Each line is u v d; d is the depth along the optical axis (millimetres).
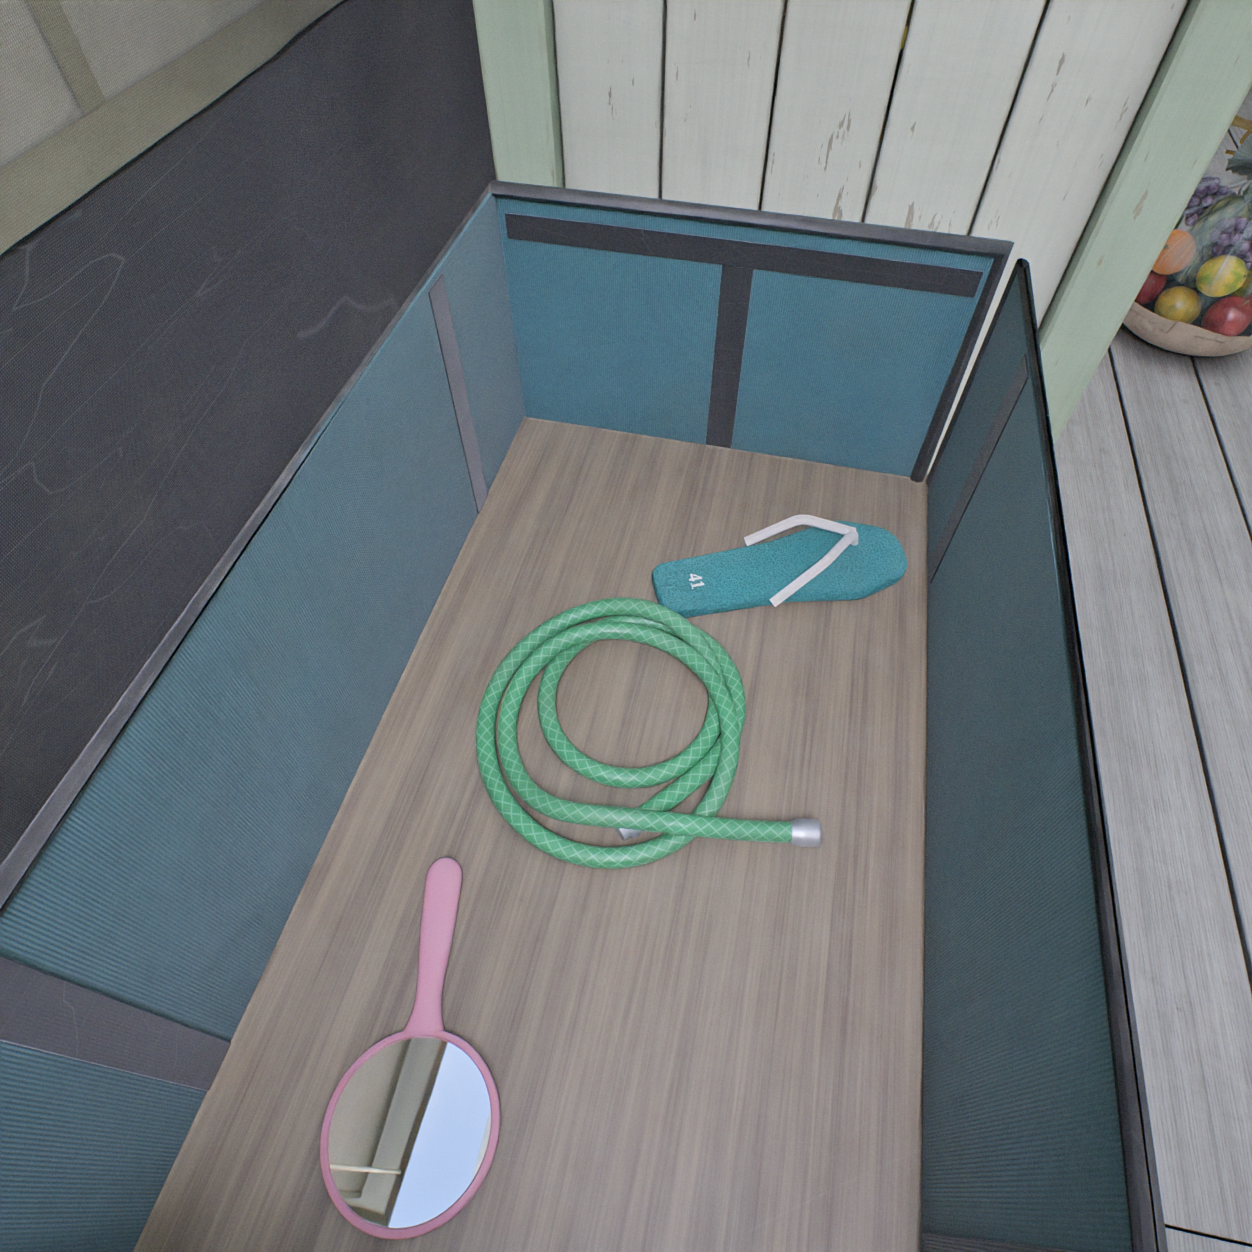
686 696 705
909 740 680
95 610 741
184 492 828
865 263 696
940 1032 506
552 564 796
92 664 746
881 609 765
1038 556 489
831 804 644
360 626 618
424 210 1222
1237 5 612
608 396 879
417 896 597
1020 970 405
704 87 765
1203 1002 768
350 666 614
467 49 1276
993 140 745
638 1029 544
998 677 522
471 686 709
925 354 754
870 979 564
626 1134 506
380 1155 489
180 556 835
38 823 351
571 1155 499
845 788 653
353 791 648
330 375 1061
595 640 734
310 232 960
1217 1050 743
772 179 818
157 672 405
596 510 841
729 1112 514
